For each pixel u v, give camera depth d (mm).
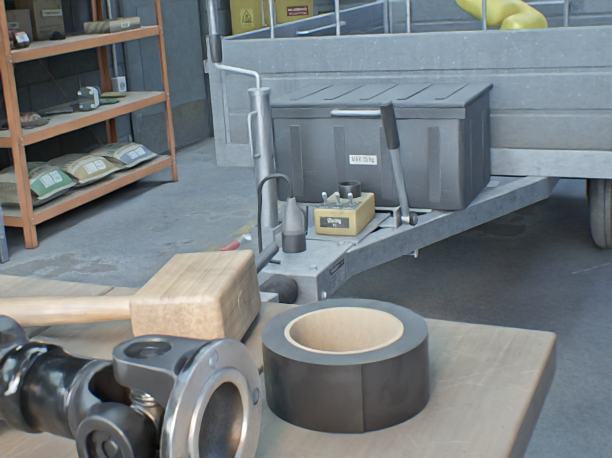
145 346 525
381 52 2601
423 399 614
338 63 2668
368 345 673
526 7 3049
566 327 2665
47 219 3945
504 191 2363
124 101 4528
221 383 503
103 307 764
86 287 908
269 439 592
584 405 2216
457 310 2853
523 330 726
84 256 3709
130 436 482
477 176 2299
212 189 4641
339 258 1951
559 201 3936
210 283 713
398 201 2263
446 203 2208
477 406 613
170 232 3947
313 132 2320
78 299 777
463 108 2124
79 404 511
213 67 2851
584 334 2609
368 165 2275
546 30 2385
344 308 672
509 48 2439
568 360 2457
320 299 1865
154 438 509
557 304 2837
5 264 3689
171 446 465
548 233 3523
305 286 1859
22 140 3775
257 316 799
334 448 575
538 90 2433
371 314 665
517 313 2793
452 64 2518
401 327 630
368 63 2627
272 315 798
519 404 611
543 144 2463
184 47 5697
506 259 3274
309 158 2343
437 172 2196
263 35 3141
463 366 672
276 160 2389
